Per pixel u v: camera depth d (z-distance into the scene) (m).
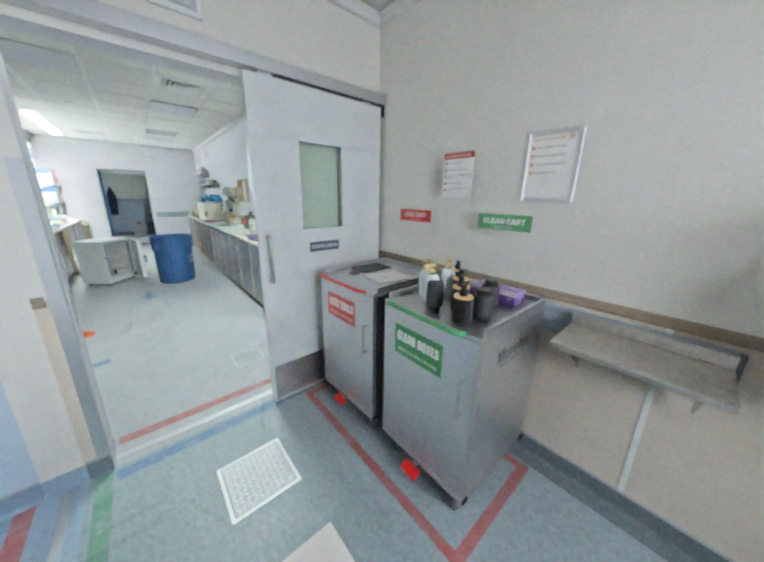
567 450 1.503
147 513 1.324
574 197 1.300
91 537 1.228
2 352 1.193
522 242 1.511
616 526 1.298
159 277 4.729
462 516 1.330
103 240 4.518
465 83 1.613
